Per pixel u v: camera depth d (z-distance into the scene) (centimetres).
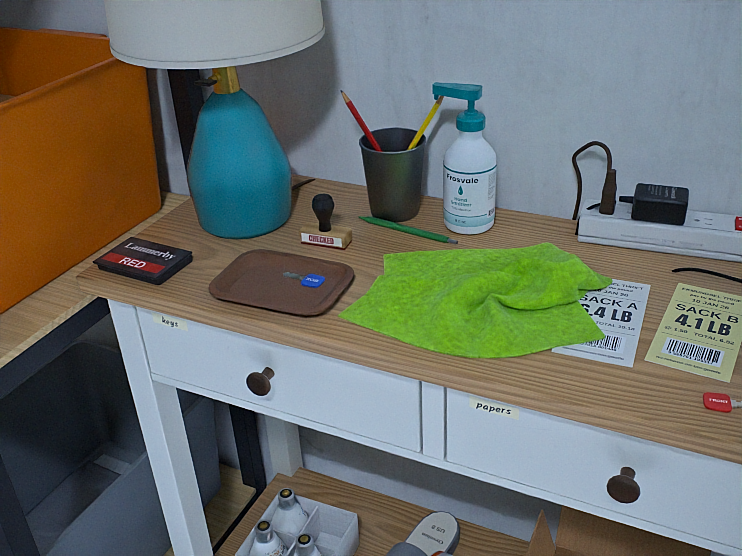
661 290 84.7
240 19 79.5
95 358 154.8
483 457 81.3
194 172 95.6
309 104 109.9
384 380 82.1
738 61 83.8
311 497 137.7
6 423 142.4
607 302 83.0
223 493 152.6
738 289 84.2
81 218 107.2
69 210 104.9
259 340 87.4
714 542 74.0
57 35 117.5
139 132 113.3
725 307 81.3
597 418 70.0
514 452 79.1
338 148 111.4
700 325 78.9
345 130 109.4
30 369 95.7
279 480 141.5
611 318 80.6
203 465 144.8
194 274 91.9
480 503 134.5
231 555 128.0
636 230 90.8
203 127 93.7
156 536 136.5
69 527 114.8
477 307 83.0
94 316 103.9
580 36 89.6
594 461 75.2
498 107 98.1
